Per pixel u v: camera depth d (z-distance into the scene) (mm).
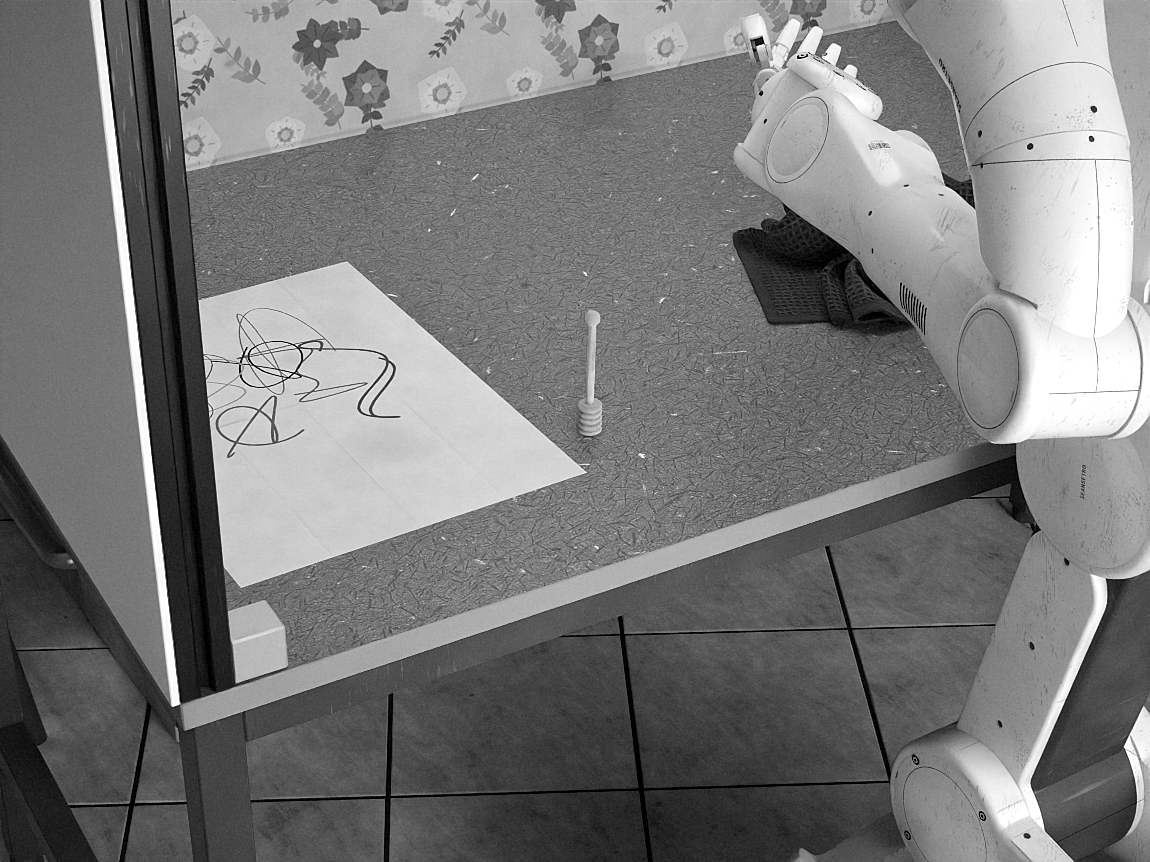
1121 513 1527
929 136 2219
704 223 2038
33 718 2563
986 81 1219
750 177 1527
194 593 1387
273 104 2139
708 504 1625
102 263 1270
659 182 2116
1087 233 1192
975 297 1243
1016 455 1612
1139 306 1225
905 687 2697
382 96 2199
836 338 1848
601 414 1736
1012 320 1197
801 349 1831
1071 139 1193
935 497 1723
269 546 1571
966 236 1309
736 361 1812
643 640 2775
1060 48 1209
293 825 2468
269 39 2103
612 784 2535
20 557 2919
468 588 1529
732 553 1632
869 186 1392
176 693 1407
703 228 2029
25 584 2866
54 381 1471
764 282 1929
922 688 2696
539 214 2051
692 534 1590
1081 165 1192
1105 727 1778
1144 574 1618
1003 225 1208
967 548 2962
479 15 2212
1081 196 1191
